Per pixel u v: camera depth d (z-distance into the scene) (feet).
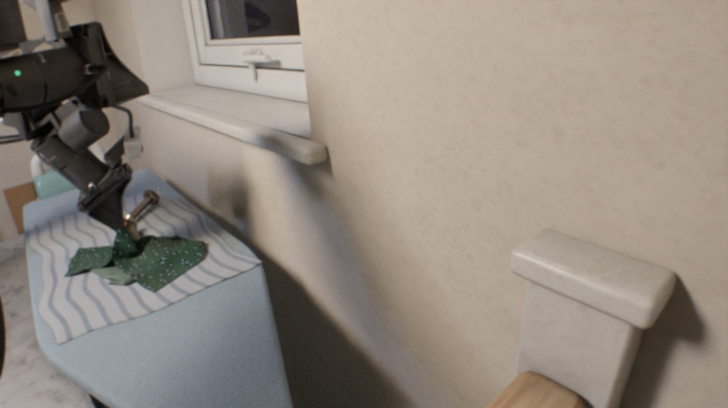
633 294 0.896
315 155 1.913
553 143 1.120
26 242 2.873
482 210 1.383
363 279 2.078
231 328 1.920
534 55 1.080
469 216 1.434
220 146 2.994
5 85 1.222
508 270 1.376
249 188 2.817
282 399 1.535
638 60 0.892
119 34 4.452
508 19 1.101
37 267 2.516
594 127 1.021
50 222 3.151
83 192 2.046
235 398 1.545
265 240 2.886
